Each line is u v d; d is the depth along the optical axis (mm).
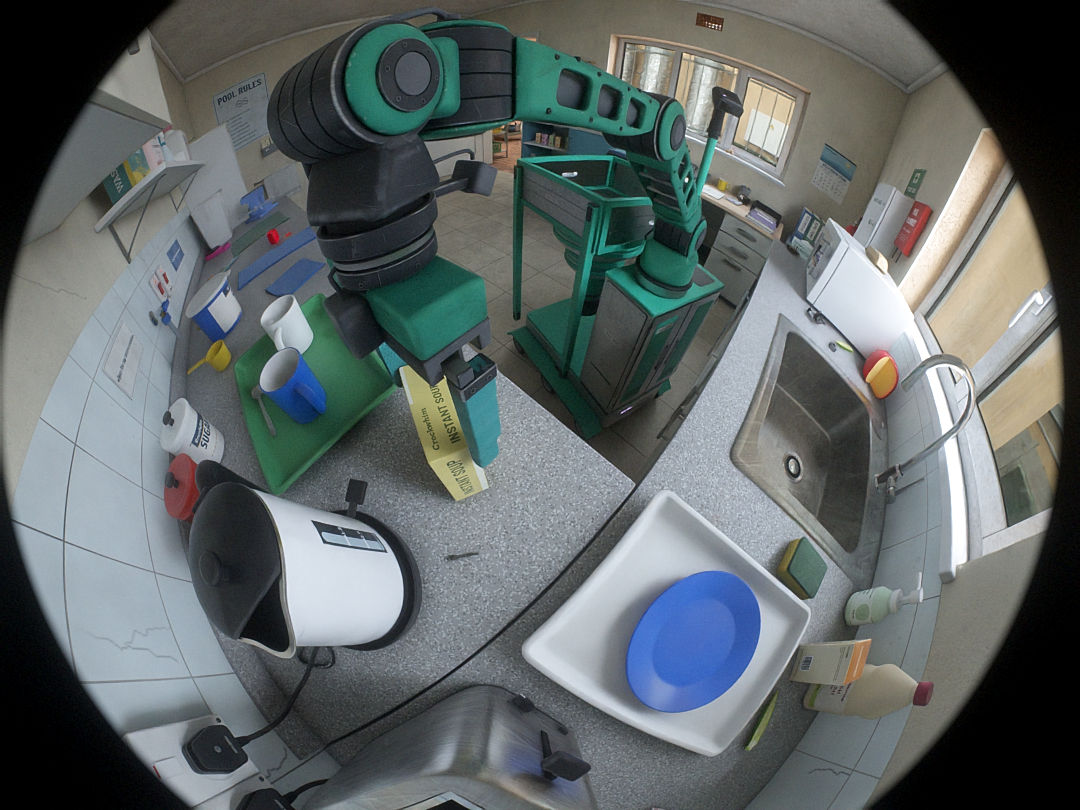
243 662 150
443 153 3056
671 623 271
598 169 1024
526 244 2288
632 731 193
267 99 1013
